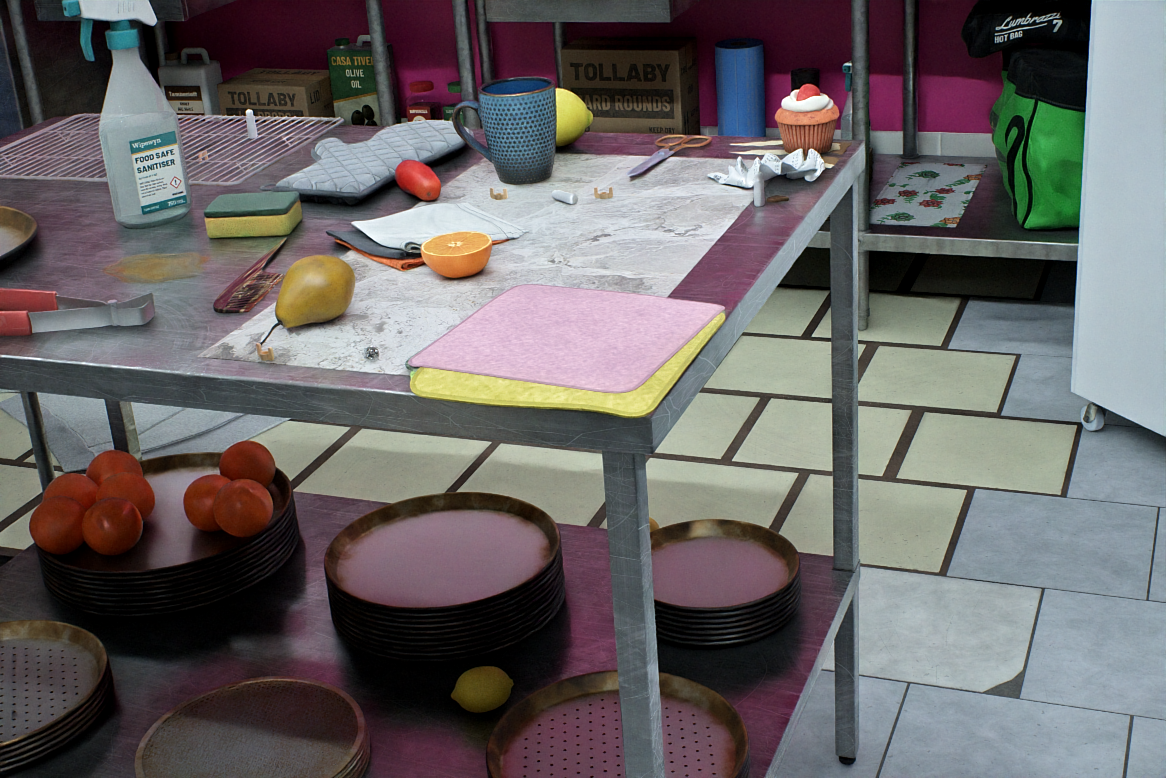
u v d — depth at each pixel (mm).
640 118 4302
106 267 1748
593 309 1500
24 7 4387
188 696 2035
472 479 3243
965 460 3165
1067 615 2641
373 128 2214
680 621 2035
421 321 1531
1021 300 3905
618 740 1846
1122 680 2468
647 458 3275
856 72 3559
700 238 1692
